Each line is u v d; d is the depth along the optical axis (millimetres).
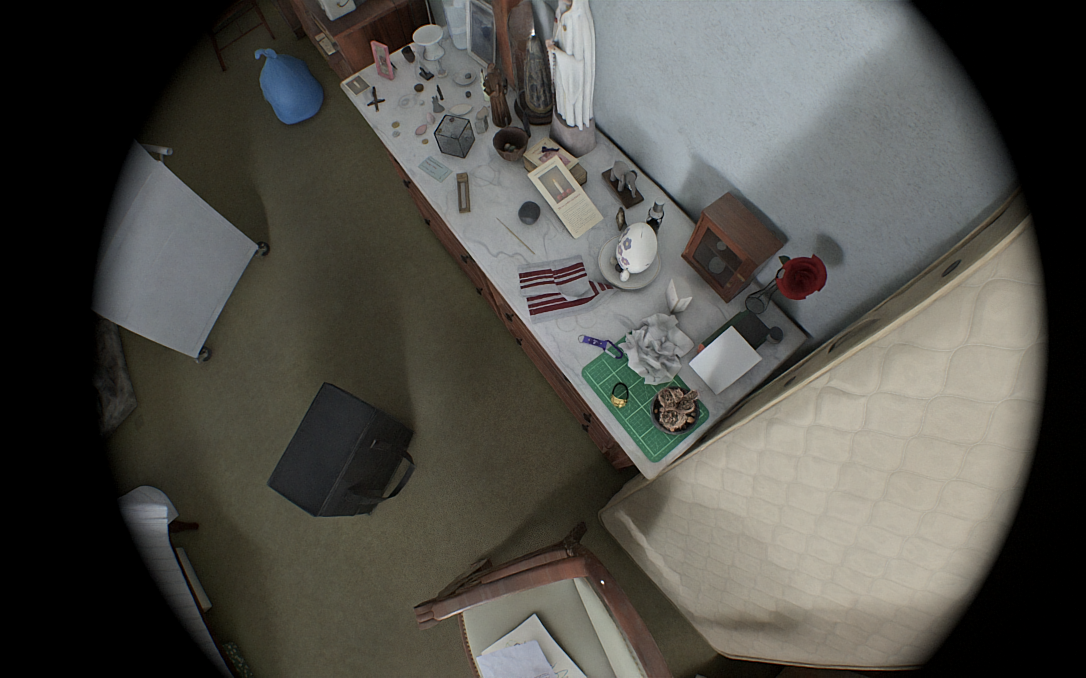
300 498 1272
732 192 945
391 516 1631
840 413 588
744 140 821
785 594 932
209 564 1553
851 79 565
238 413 1767
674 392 865
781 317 1018
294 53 2554
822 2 522
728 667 1436
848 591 759
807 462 688
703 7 693
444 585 1548
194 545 1576
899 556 620
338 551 1585
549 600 1173
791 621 964
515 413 1759
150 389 1805
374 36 1579
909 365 466
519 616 1158
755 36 651
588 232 1101
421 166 1180
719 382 927
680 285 957
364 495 1502
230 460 1700
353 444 1326
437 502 1648
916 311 437
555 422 1744
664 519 1182
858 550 688
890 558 639
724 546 1024
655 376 952
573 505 1639
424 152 1198
